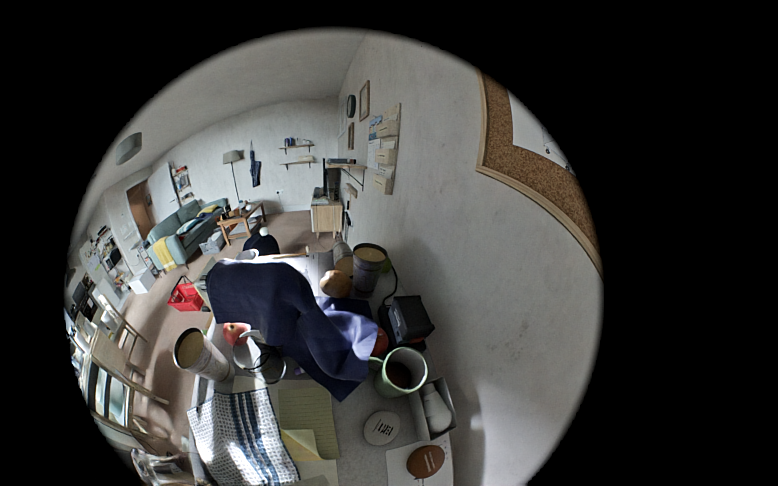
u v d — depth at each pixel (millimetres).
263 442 199
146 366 751
